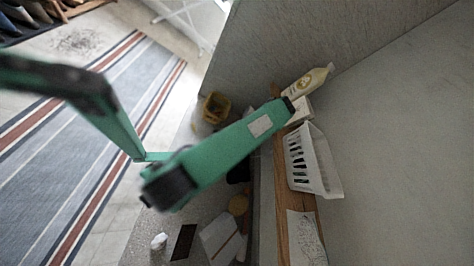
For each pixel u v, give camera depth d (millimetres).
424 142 308
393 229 301
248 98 761
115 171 956
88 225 793
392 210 312
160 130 1273
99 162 917
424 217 273
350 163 420
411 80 365
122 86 1182
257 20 410
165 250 421
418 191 291
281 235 289
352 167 411
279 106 284
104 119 146
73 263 718
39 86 92
